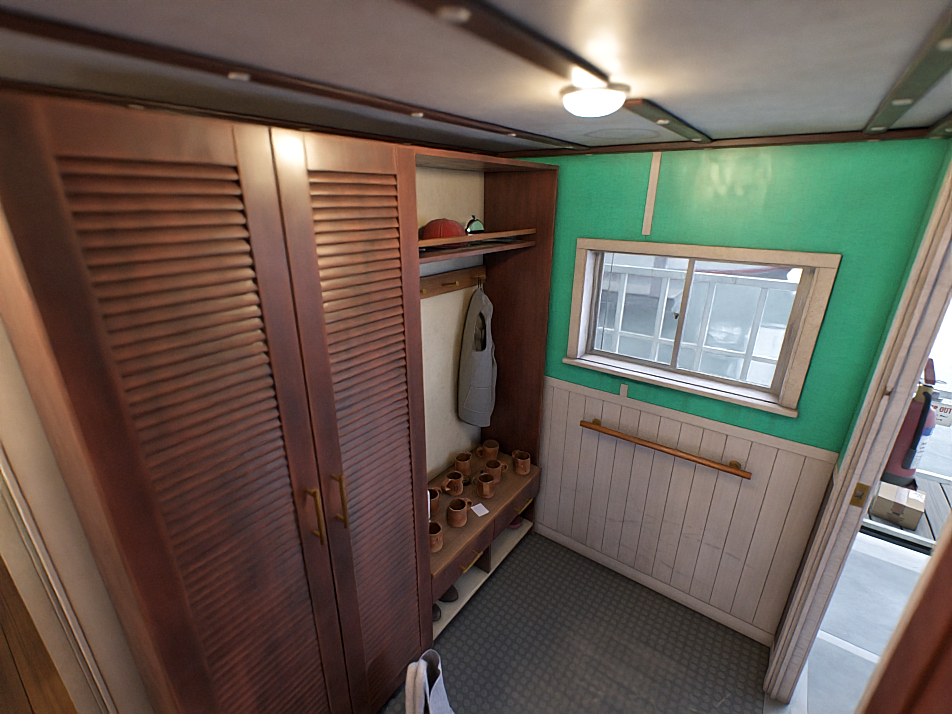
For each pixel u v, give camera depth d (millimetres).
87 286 660
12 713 1600
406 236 1168
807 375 1510
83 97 829
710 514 1854
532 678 1731
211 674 984
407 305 1228
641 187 1657
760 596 1827
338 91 784
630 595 2096
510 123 1159
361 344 1138
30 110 575
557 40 542
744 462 1714
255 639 1062
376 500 1313
